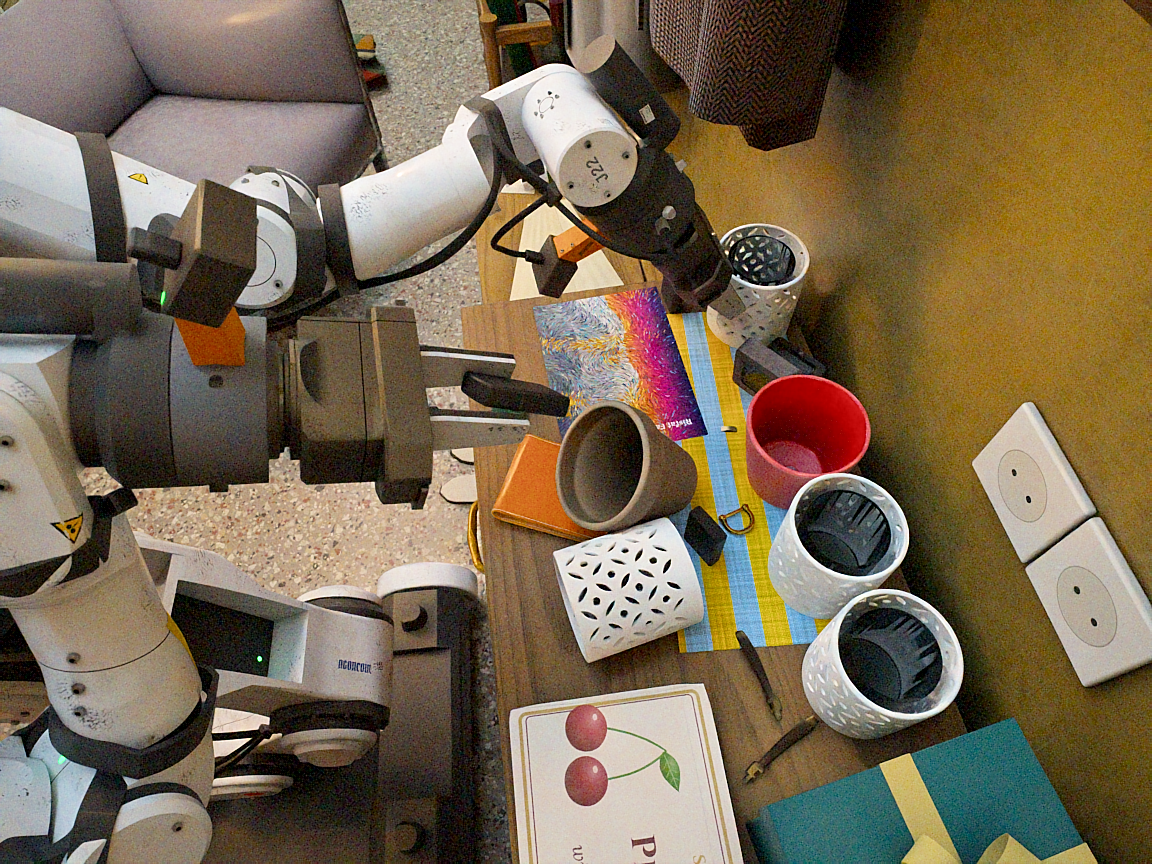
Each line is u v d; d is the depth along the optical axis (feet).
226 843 3.756
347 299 6.579
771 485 2.116
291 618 2.752
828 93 2.299
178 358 1.079
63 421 1.039
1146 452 1.281
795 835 1.433
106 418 1.036
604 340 2.644
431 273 6.728
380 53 8.775
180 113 5.493
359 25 9.147
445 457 5.652
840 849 1.417
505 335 2.671
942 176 1.769
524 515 2.209
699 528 2.059
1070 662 1.562
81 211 1.596
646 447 1.911
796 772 1.857
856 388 2.431
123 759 1.270
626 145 1.728
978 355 1.737
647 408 2.475
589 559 1.875
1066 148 1.359
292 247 1.664
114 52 5.385
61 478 1.013
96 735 1.263
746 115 1.910
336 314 6.484
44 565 1.031
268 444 1.184
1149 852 1.395
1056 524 1.503
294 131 5.454
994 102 1.538
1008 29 1.459
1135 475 1.314
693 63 2.124
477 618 4.955
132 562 1.230
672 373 2.551
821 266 2.561
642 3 2.262
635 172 1.907
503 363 1.428
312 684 2.623
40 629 1.163
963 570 1.940
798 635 2.046
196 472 1.128
